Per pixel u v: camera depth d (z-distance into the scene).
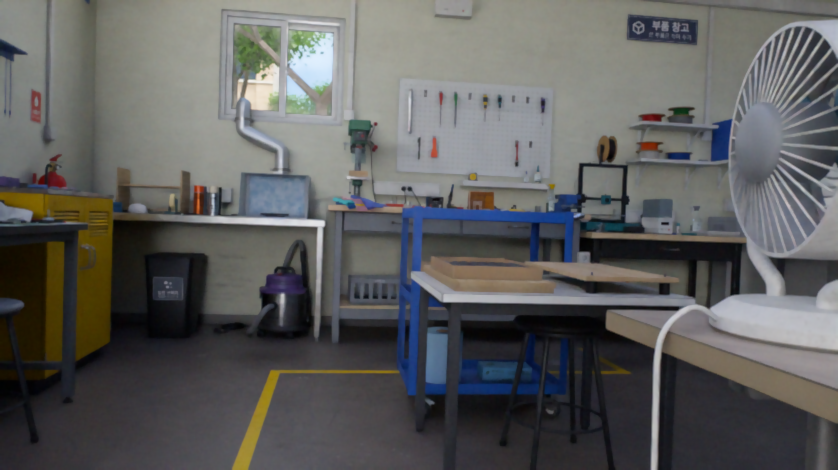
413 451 2.199
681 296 1.895
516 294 1.791
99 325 3.309
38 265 2.666
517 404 2.289
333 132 4.602
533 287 1.843
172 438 2.240
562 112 4.831
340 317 4.018
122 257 4.431
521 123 4.768
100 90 4.377
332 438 2.298
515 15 4.758
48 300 2.696
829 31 0.577
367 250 4.662
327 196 4.611
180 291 3.979
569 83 4.831
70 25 3.941
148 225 4.448
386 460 2.109
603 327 2.068
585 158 4.867
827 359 0.537
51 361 2.611
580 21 4.828
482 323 4.789
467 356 3.767
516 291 1.834
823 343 0.568
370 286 4.114
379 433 2.370
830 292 0.593
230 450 2.147
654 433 0.651
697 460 2.211
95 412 2.494
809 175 0.635
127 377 3.026
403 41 4.650
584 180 4.872
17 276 2.657
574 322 2.070
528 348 3.063
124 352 3.548
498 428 2.476
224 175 4.508
